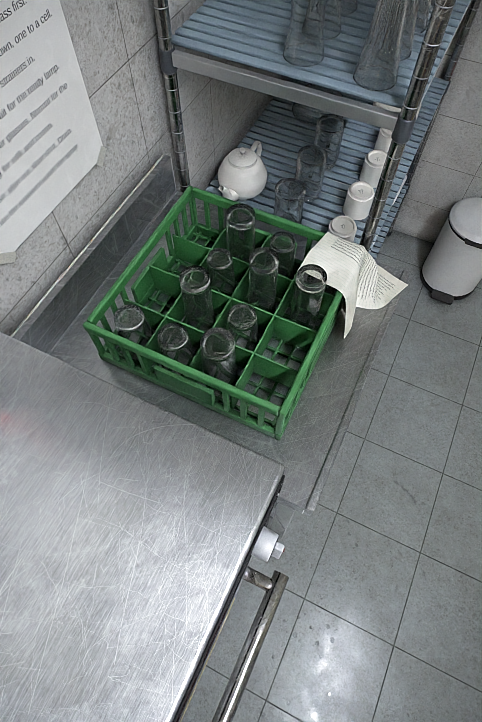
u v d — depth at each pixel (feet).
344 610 4.954
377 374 6.270
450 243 6.124
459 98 5.511
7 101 2.182
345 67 2.886
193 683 1.627
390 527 5.350
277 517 3.488
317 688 4.633
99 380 2.035
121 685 1.517
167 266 3.412
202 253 3.292
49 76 2.343
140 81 3.064
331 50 2.973
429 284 6.847
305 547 5.248
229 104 4.375
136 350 2.687
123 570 1.677
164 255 3.306
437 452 5.766
